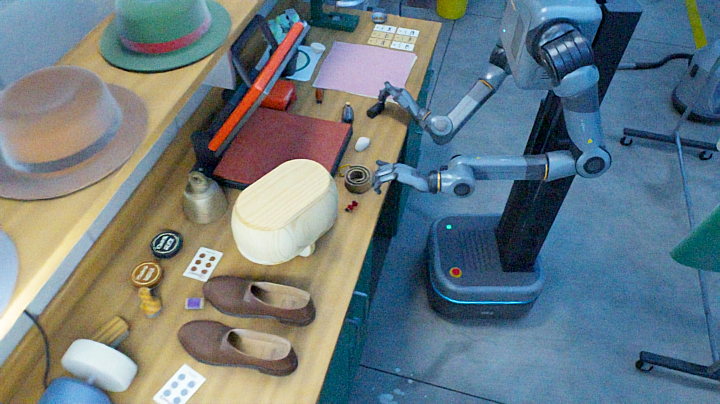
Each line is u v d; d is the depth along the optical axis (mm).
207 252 1427
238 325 1289
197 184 1438
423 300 2376
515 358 2201
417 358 2194
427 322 2304
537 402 2082
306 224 1266
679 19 4008
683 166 2724
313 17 2182
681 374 2168
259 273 1388
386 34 2151
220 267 1398
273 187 1286
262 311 1273
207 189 1450
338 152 1635
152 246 1410
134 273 1353
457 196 1426
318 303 1332
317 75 1963
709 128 3184
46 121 830
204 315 1305
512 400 2086
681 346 2249
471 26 3897
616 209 2750
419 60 2037
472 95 1791
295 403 1167
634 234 2643
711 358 2216
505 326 2298
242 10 1246
